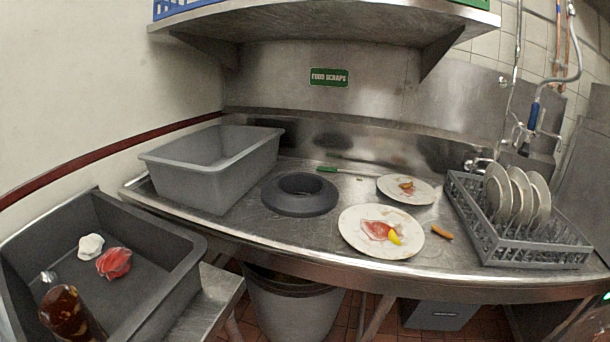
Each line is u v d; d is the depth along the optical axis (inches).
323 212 27.64
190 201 26.33
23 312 5.25
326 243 22.88
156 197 28.49
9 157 9.43
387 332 41.87
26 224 11.57
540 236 21.29
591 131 19.23
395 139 39.02
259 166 33.69
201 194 24.82
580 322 13.87
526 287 12.91
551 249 15.10
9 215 9.49
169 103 32.56
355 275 17.75
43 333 5.97
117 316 11.50
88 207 18.43
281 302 28.31
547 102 27.08
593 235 16.98
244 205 28.69
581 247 13.37
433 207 30.15
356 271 16.91
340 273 18.11
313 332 34.47
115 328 10.55
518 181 21.94
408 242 22.34
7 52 6.16
